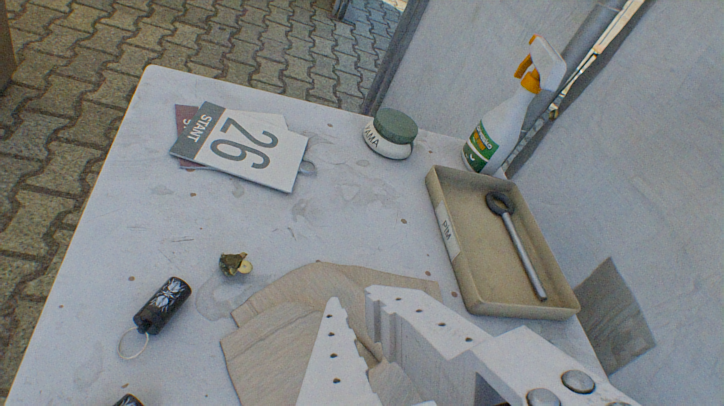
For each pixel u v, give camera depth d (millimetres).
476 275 556
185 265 417
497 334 504
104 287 373
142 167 480
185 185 485
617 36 779
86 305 357
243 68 2057
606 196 748
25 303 1007
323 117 682
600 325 704
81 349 333
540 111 867
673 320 595
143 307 353
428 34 1526
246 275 435
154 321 347
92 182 1309
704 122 614
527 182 921
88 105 1521
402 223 577
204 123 556
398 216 584
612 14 732
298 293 436
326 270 453
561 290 579
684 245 614
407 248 548
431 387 116
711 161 602
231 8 2446
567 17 894
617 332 672
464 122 1209
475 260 576
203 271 420
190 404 336
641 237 680
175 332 370
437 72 1416
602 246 744
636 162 703
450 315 126
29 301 1016
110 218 421
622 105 728
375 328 142
